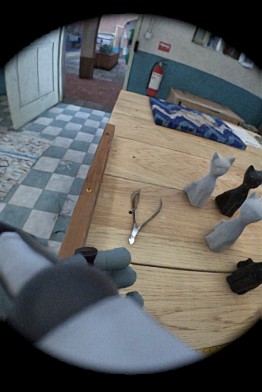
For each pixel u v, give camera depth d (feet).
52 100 7.156
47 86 6.395
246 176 0.855
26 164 4.422
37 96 5.999
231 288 0.689
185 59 6.188
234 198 0.942
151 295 0.620
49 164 4.669
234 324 0.586
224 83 6.711
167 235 0.830
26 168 4.321
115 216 0.836
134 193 0.981
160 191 1.048
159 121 1.757
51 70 6.250
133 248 0.739
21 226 3.236
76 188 4.293
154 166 1.227
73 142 5.695
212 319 0.593
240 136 2.359
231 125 2.688
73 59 18.468
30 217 3.424
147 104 2.249
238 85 6.672
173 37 5.584
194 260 0.766
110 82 12.888
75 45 28.892
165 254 0.755
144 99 2.396
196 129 1.834
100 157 0.958
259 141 2.526
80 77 12.173
